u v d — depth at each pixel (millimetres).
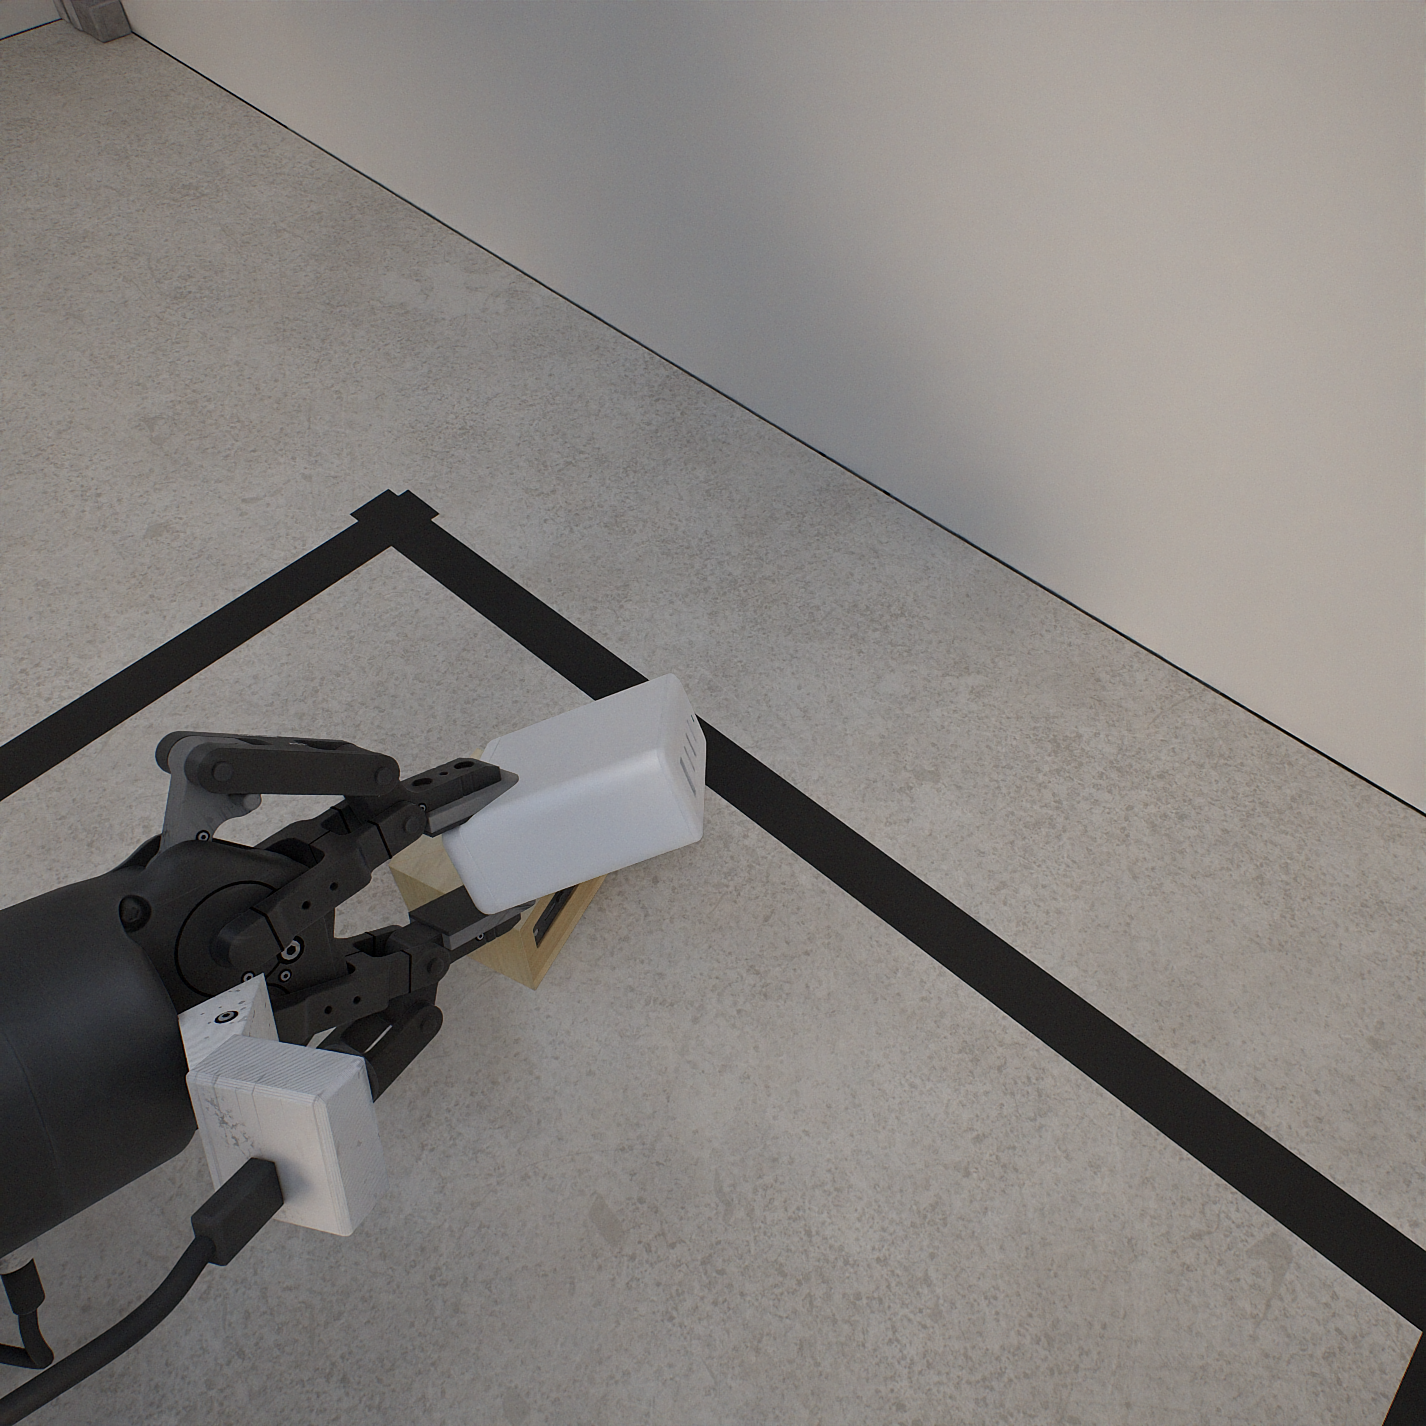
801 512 662
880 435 648
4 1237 250
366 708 571
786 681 590
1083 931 515
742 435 698
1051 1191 450
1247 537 527
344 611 607
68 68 915
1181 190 451
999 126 485
